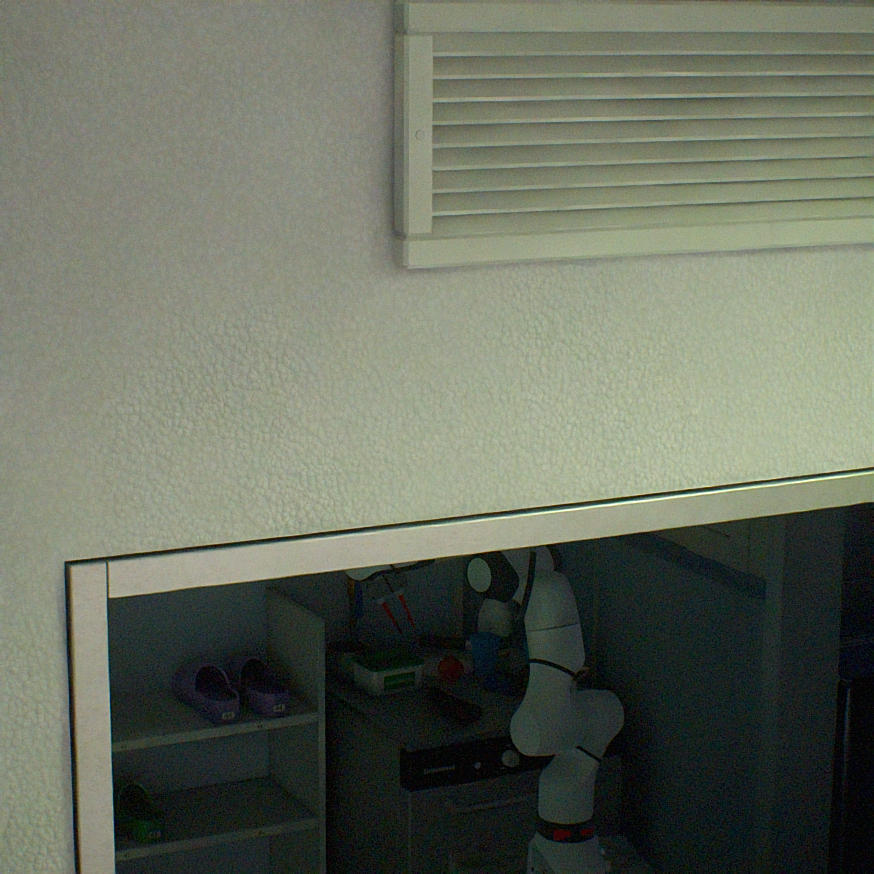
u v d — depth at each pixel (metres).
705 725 4.874
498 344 1.679
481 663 5.123
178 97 1.533
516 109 1.637
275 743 5.212
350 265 1.613
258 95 1.559
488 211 1.635
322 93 1.581
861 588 6.012
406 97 1.589
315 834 5.025
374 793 4.866
